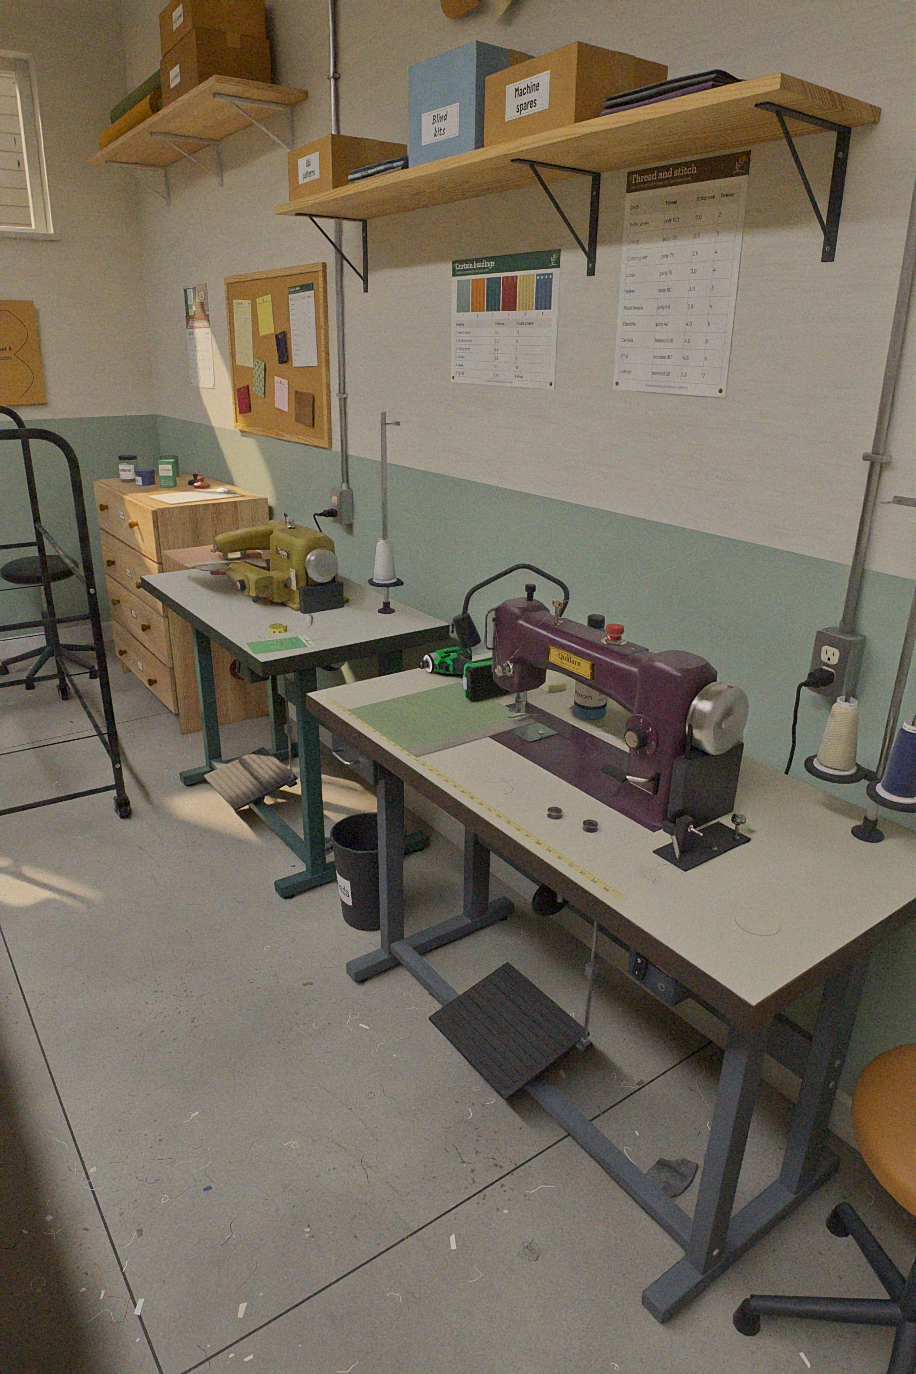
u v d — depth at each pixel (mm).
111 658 4329
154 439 4419
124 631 3863
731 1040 1255
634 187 1688
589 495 1977
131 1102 1794
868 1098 1179
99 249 3993
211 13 2546
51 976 2149
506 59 1676
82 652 4406
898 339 1322
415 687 1975
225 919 2386
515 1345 1356
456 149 1736
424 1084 1861
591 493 1971
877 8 1249
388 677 2031
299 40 2577
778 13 1375
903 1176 1070
